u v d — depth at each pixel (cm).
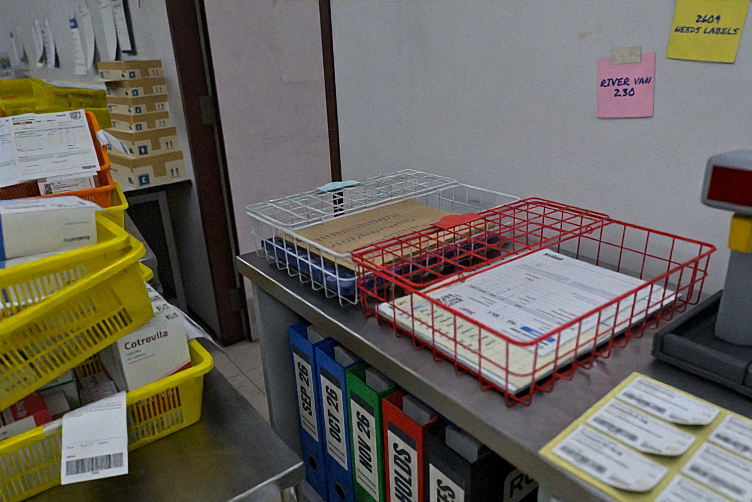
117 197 141.1
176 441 66.7
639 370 52.7
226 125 203.3
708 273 67.2
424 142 102.0
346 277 69.7
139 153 199.6
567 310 61.8
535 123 81.5
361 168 120.4
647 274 73.5
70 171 127.4
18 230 52.9
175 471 62.0
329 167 237.0
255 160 214.4
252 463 62.7
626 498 38.3
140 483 60.5
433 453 63.8
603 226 69.9
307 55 216.5
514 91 83.1
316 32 216.4
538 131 81.5
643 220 72.0
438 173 101.1
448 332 58.6
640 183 71.1
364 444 77.4
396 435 69.6
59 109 214.5
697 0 60.5
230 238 225.7
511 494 65.8
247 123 208.3
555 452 42.5
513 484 65.5
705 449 42.2
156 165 204.1
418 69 98.3
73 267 54.2
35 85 217.0
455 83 92.2
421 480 67.6
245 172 213.0
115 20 242.0
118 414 59.1
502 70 83.8
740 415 46.1
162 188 207.2
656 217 70.5
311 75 220.0
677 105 65.1
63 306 54.6
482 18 84.4
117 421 58.8
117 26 234.4
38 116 137.0
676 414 46.1
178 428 68.2
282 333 91.3
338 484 88.4
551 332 45.5
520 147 84.8
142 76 194.4
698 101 63.1
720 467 40.4
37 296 55.4
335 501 91.3
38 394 61.7
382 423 72.9
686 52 62.7
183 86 194.9
